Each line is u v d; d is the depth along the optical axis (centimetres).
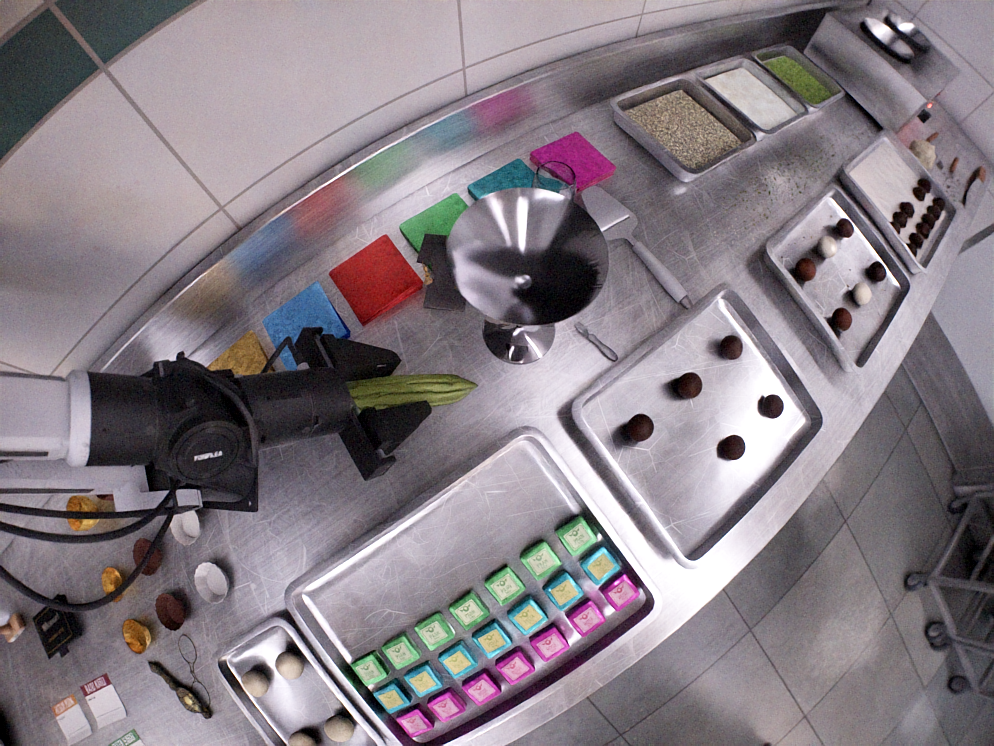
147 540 41.5
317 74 30.8
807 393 42.4
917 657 102.4
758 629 113.2
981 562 83.1
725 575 40.7
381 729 34.9
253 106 29.5
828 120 57.3
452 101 44.2
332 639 39.4
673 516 42.2
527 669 37.2
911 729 93.7
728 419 44.4
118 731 35.0
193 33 20.0
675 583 40.8
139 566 23.1
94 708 35.5
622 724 107.7
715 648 112.7
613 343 47.0
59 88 15.8
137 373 42.6
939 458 122.6
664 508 42.4
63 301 28.9
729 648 112.3
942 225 51.3
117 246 30.2
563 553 41.7
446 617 40.3
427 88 40.3
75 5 12.6
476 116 45.9
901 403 129.2
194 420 23.2
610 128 54.7
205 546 42.3
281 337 46.3
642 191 51.9
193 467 24.3
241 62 24.9
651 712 108.3
